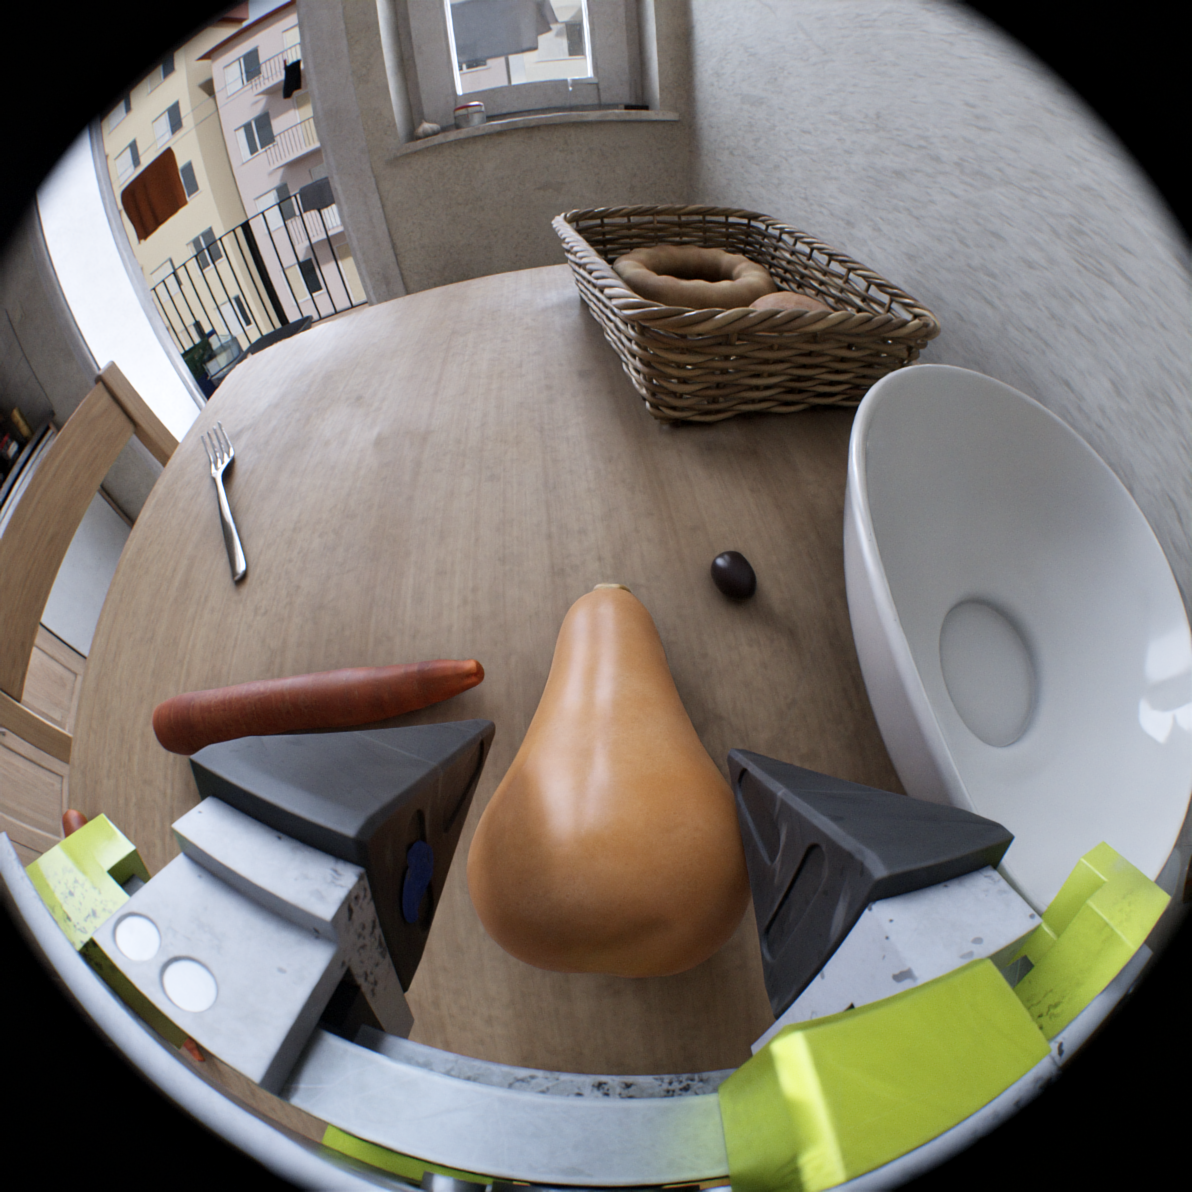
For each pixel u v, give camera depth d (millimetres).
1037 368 161
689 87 449
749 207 482
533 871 66
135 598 188
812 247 242
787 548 177
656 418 220
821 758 131
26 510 125
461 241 733
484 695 151
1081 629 111
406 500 205
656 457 209
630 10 321
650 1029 84
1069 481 118
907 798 53
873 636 79
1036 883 53
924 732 60
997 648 134
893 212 233
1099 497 104
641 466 207
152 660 162
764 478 199
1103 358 99
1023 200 97
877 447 122
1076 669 107
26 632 121
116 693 149
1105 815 57
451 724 82
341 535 197
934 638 131
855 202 274
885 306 204
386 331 327
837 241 333
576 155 597
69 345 415
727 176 501
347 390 275
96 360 535
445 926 107
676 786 79
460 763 65
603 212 283
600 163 618
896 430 129
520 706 149
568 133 550
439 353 287
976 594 143
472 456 219
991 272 165
